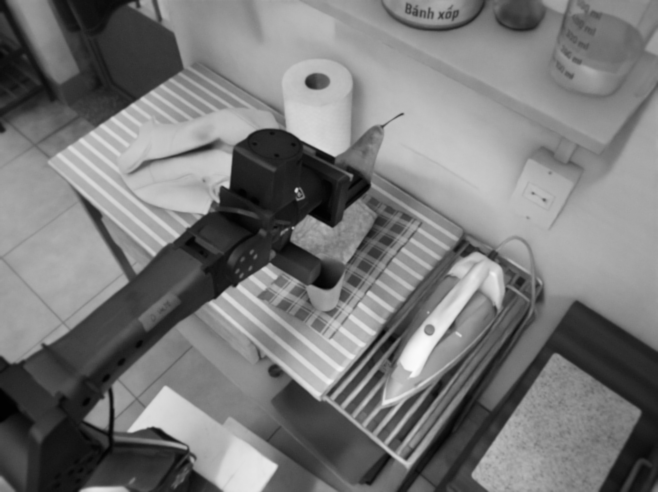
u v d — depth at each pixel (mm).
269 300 988
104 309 491
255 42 1168
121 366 484
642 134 712
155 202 1094
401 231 1069
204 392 1736
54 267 1994
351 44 974
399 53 910
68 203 2155
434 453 1628
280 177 556
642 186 762
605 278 926
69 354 459
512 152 885
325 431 1402
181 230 1077
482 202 1013
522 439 851
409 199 1115
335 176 653
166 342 1830
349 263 1031
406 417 897
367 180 724
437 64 637
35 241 2057
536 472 824
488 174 955
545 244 972
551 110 583
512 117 839
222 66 1327
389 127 1053
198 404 1715
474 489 814
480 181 980
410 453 873
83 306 1906
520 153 875
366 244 1054
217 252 544
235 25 1177
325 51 1034
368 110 1063
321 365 923
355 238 1037
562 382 900
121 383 1753
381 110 1036
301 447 1641
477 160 951
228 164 1055
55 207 2145
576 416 870
